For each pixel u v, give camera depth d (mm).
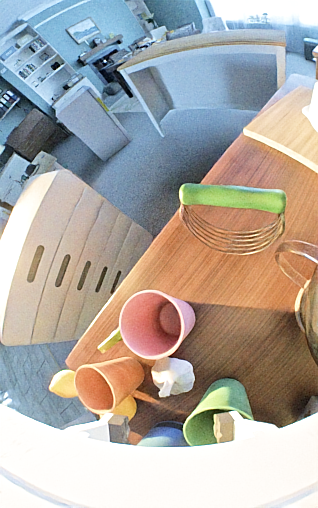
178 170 1425
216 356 209
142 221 1428
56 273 695
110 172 1813
